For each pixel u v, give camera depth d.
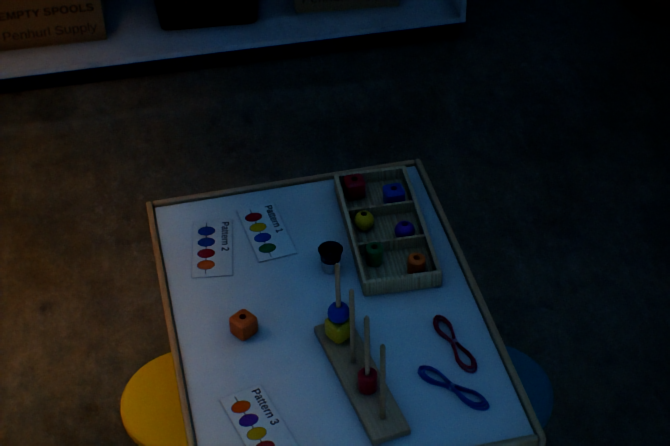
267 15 3.609
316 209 2.316
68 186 3.195
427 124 3.356
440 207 2.300
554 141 3.284
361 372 1.938
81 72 3.519
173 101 3.468
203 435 1.916
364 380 1.928
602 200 3.097
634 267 2.911
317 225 2.281
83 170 3.244
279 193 2.354
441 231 2.260
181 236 2.268
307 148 3.290
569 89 3.461
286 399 1.967
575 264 2.924
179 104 3.456
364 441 1.899
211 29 3.560
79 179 3.216
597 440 2.529
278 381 1.996
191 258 2.223
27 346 2.771
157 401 2.258
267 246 2.238
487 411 1.937
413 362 2.019
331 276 2.178
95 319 2.829
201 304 2.133
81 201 3.148
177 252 2.236
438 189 3.147
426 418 1.930
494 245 2.982
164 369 2.317
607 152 3.243
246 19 3.563
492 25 3.721
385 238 2.240
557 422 2.567
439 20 3.568
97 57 3.466
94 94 3.504
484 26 3.718
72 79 3.528
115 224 3.077
